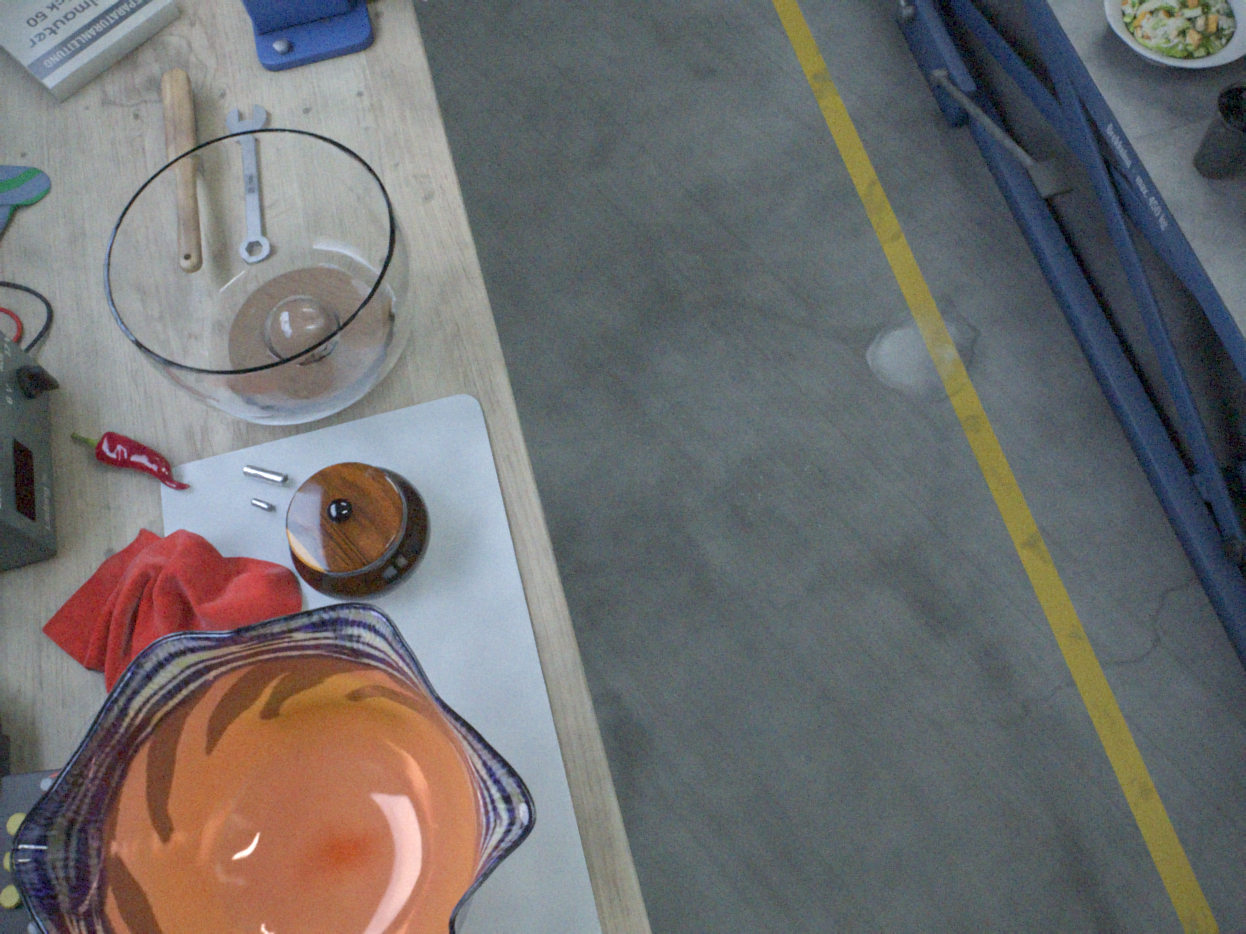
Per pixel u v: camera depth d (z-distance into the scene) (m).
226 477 0.988
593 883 0.835
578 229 2.168
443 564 0.942
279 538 0.961
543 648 0.911
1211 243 1.552
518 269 2.138
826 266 2.101
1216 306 1.533
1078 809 1.680
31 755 0.899
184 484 0.979
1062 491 1.889
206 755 0.813
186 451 1.004
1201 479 1.842
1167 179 1.600
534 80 2.330
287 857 0.842
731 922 1.644
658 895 1.665
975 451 1.928
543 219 2.183
